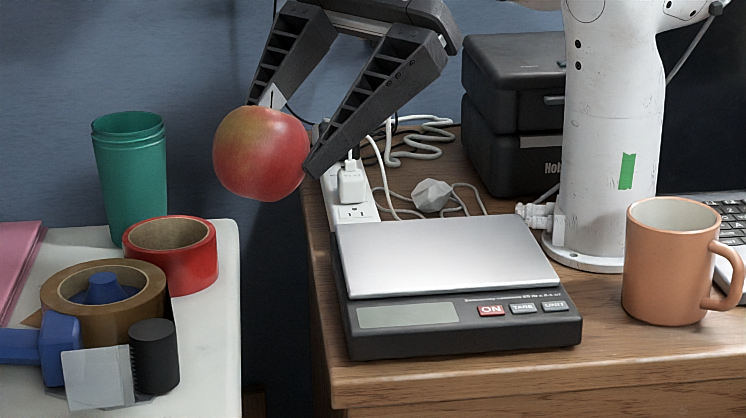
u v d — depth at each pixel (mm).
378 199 1249
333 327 976
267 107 671
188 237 1117
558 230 1098
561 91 1189
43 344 881
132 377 869
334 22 747
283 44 753
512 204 1231
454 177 1309
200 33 1443
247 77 1474
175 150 1502
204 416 866
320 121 1511
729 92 1193
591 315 992
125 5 1416
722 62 1187
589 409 951
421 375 902
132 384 872
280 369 1661
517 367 911
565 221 1092
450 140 1421
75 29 1421
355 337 901
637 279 966
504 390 915
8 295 1036
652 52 998
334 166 1246
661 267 945
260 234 1568
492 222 1082
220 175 670
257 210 1553
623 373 923
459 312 931
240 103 1487
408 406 927
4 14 1402
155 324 894
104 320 919
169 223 1112
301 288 1610
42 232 1191
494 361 920
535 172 1224
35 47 1424
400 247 1031
